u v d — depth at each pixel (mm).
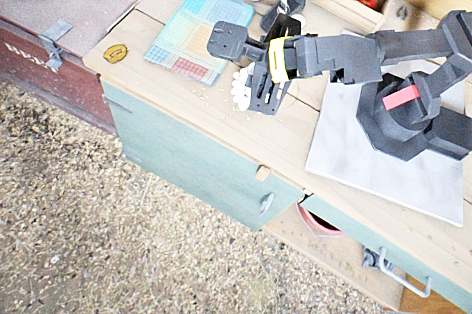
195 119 912
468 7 1209
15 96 1645
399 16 1237
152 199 1587
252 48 566
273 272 1580
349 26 1167
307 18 1138
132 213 1550
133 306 1430
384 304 1591
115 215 1534
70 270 1433
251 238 1613
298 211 1438
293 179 930
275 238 1636
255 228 1498
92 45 1048
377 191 928
